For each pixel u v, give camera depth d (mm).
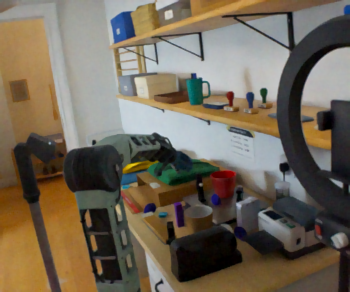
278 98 622
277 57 1282
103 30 3542
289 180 1365
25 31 4716
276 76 1311
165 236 1260
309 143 801
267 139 1448
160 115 2607
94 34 3516
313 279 1052
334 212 548
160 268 1114
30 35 4751
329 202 554
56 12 3320
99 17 3502
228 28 1540
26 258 2957
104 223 812
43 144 961
